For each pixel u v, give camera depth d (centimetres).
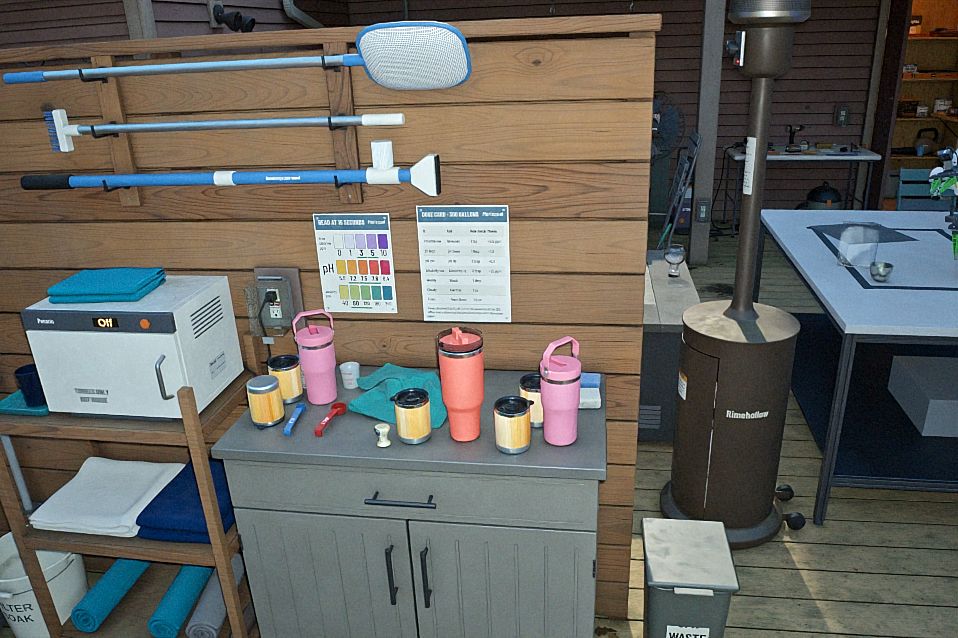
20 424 181.9
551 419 157.2
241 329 206.0
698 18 635.4
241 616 197.9
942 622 219.2
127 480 216.3
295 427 171.8
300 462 161.6
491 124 173.9
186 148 187.9
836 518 269.7
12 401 192.9
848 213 374.4
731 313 243.6
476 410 160.4
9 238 206.6
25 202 201.3
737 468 247.5
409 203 184.4
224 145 186.0
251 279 199.5
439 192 174.6
